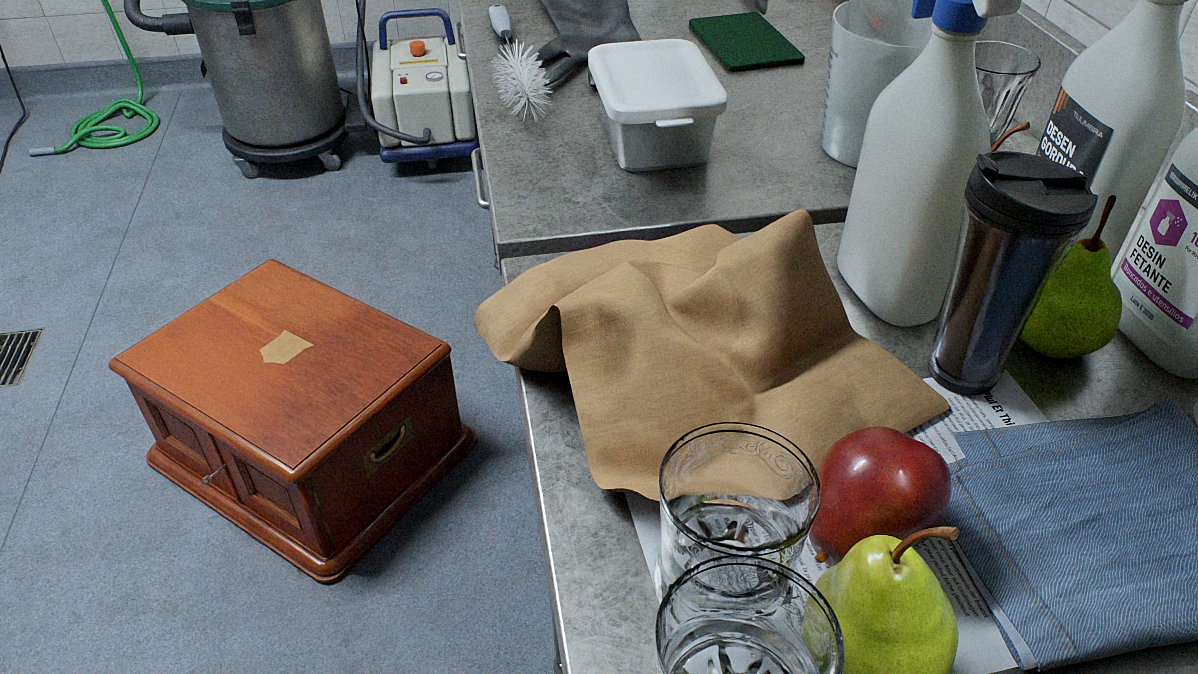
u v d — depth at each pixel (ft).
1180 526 1.691
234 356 5.143
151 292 7.027
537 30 3.744
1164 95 1.997
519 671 4.622
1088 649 1.498
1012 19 3.083
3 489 5.537
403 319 6.770
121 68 9.508
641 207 2.718
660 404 1.827
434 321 6.751
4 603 4.930
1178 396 2.008
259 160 8.078
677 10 3.907
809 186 2.807
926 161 1.891
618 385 1.825
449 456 5.622
